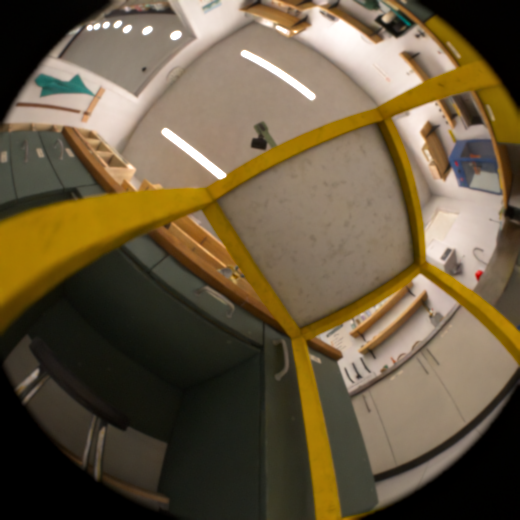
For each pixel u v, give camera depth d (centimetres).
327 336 212.2
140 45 88.6
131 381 42.0
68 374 9.5
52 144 20.5
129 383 40.6
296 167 36.9
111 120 105.6
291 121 161.3
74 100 42.5
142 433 26.4
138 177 177.8
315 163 36.4
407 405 48.8
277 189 38.6
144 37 80.3
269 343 46.9
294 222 41.3
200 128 162.0
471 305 19.5
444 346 56.1
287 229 41.9
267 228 41.8
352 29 54.8
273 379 35.3
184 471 14.1
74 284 37.6
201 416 35.3
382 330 150.5
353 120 29.2
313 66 130.5
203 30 77.8
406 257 45.1
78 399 7.8
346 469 13.0
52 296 30.8
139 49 93.0
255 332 47.0
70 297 40.4
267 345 45.6
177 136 163.6
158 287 36.3
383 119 28.2
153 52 103.7
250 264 41.0
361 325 165.6
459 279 96.1
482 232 82.4
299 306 50.0
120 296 37.8
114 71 102.2
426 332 102.6
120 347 48.0
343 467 13.8
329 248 43.7
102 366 36.4
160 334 42.3
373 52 70.5
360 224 41.4
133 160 169.1
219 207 38.5
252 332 46.1
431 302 116.5
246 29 102.8
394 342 127.6
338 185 38.1
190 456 20.1
